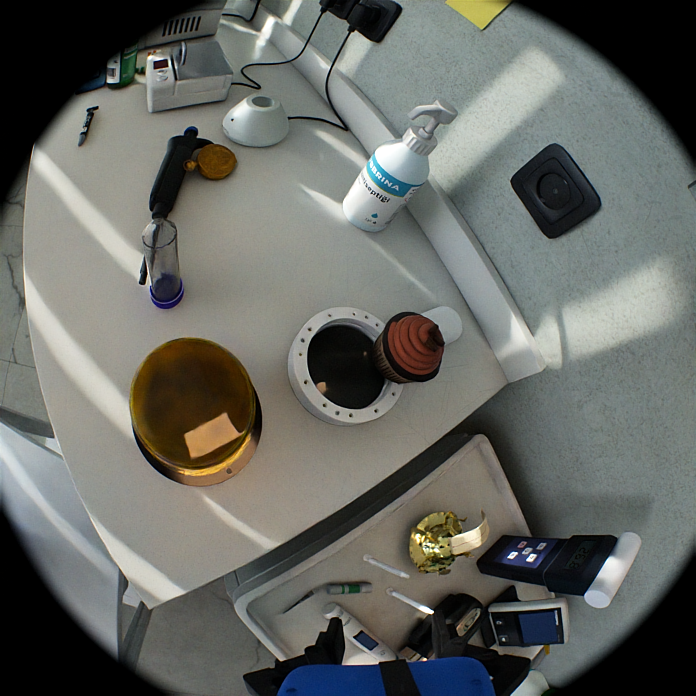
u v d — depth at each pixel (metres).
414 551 0.370
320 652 0.146
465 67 0.292
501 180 0.346
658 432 0.285
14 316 0.819
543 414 0.433
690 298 0.214
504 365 0.437
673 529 0.273
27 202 0.236
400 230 0.441
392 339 0.306
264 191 0.375
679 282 0.220
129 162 0.310
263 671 0.128
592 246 0.293
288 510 0.290
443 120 0.267
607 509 0.374
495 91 0.286
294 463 0.306
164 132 0.341
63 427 0.222
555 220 0.306
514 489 0.530
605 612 0.399
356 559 0.366
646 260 0.245
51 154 0.259
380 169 0.328
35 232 0.240
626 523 0.347
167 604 0.817
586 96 0.209
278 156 0.400
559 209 0.297
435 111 0.255
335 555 0.358
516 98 0.272
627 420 0.322
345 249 0.396
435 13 0.263
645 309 0.265
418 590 0.381
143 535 0.229
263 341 0.327
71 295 0.252
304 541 0.391
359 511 0.414
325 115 0.463
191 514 0.254
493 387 0.429
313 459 0.314
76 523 0.320
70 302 0.251
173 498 0.252
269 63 0.456
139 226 0.301
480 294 0.425
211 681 0.746
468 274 0.427
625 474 0.338
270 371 0.321
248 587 0.307
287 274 0.357
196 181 0.342
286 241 0.368
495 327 0.426
